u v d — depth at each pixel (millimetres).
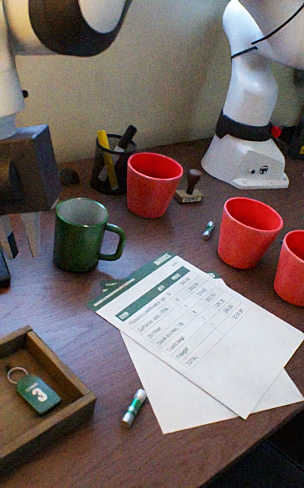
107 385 624
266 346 737
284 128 1453
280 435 1364
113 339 690
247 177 1167
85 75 1005
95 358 656
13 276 753
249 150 1120
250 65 1062
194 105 1274
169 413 608
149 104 1168
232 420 618
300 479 880
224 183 1155
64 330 685
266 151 1144
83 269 785
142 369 656
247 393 656
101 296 754
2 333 658
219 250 899
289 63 981
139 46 1052
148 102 1163
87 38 494
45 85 958
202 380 659
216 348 713
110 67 1034
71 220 810
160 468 546
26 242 827
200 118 1319
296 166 1327
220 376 671
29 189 566
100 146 957
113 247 865
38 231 630
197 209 1031
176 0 1044
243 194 1129
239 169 1138
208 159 1182
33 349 622
